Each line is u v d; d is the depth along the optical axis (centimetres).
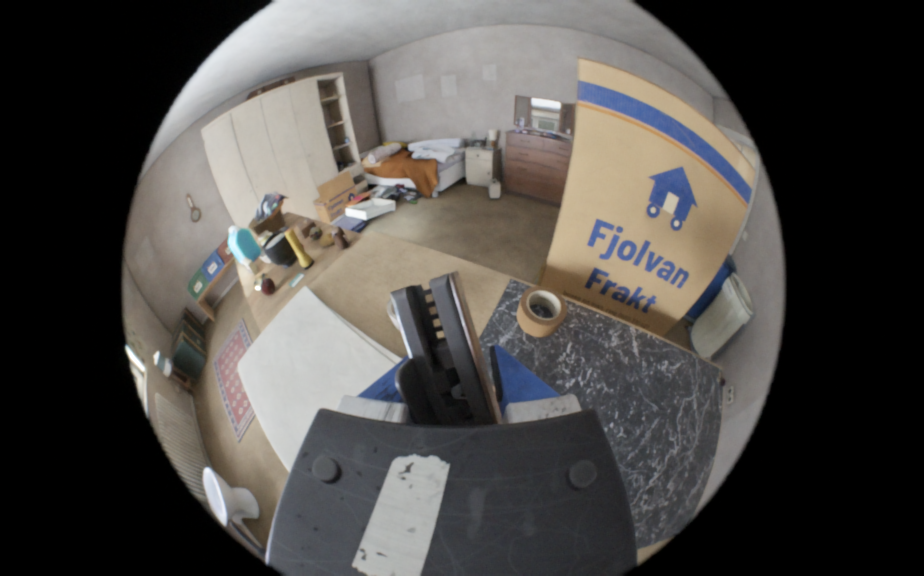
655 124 19.8
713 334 62.4
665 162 24.0
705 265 27.9
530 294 46.1
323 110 209.1
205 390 81.6
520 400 6.3
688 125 12.6
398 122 297.2
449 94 225.1
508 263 171.1
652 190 30.9
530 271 163.4
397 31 117.3
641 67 60.6
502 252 180.9
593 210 45.3
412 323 7.5
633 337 39.9
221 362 108.2
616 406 30.2
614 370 35.7
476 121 243.2
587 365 37.9
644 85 14.6
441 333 47.2
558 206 235.3
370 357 40.8
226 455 48.3
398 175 262.1
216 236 144.5
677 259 35.1
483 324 48.0
